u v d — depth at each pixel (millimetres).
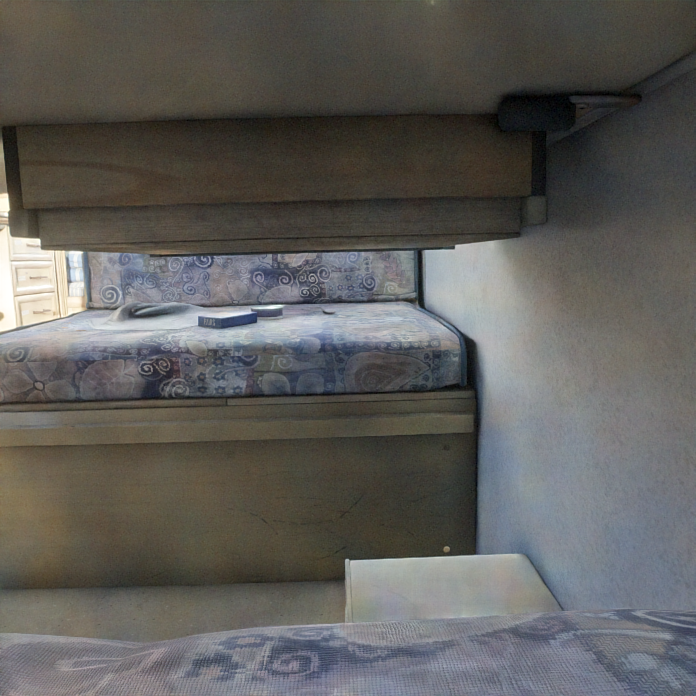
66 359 938
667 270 401
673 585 403
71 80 356
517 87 399
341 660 171
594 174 509
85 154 465
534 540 697
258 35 295
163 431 931
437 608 617
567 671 161
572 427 576
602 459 511
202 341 958
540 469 671
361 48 318
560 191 587
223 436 935
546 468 651
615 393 484
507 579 669
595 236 512
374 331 993
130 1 251
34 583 988
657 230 412
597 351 515
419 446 972
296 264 1479
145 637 856
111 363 939
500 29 295
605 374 501
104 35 288
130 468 963
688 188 374
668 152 395
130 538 981
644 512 441
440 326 1090
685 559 388
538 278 660
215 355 943
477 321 951
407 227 494
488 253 870
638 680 156
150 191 471
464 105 444
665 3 265
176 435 933
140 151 466
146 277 1474
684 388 385
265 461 968
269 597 956
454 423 943
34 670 178
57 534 976
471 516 992
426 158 473
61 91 377
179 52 316
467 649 173
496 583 662
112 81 361
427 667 166
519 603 621
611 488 495
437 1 261
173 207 486
